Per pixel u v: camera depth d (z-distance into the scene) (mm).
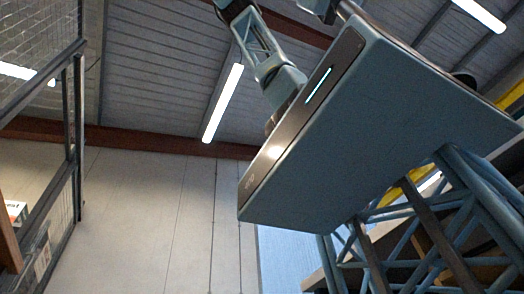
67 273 2527
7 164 2983
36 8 2688
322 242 540
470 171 329
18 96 1228
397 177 403
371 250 424
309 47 3962
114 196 3268
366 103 295
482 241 621
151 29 3147
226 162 4580
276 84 607
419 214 373
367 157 361
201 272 3083
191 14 3160
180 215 3481
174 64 3534
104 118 3832
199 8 3120
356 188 411
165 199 3550
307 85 345
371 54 254
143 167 3756
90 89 3458
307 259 10611
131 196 3367
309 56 4056
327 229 496
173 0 2979
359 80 273
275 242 13441
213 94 3894
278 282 12194
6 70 2331
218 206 3850
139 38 3176
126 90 3611
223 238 3520
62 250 2467
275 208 424
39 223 1731
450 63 5103
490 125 345
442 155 366
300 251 11204
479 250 635
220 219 3709
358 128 321
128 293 2628
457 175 347
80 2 1603
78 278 2537
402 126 327
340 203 436
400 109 307
